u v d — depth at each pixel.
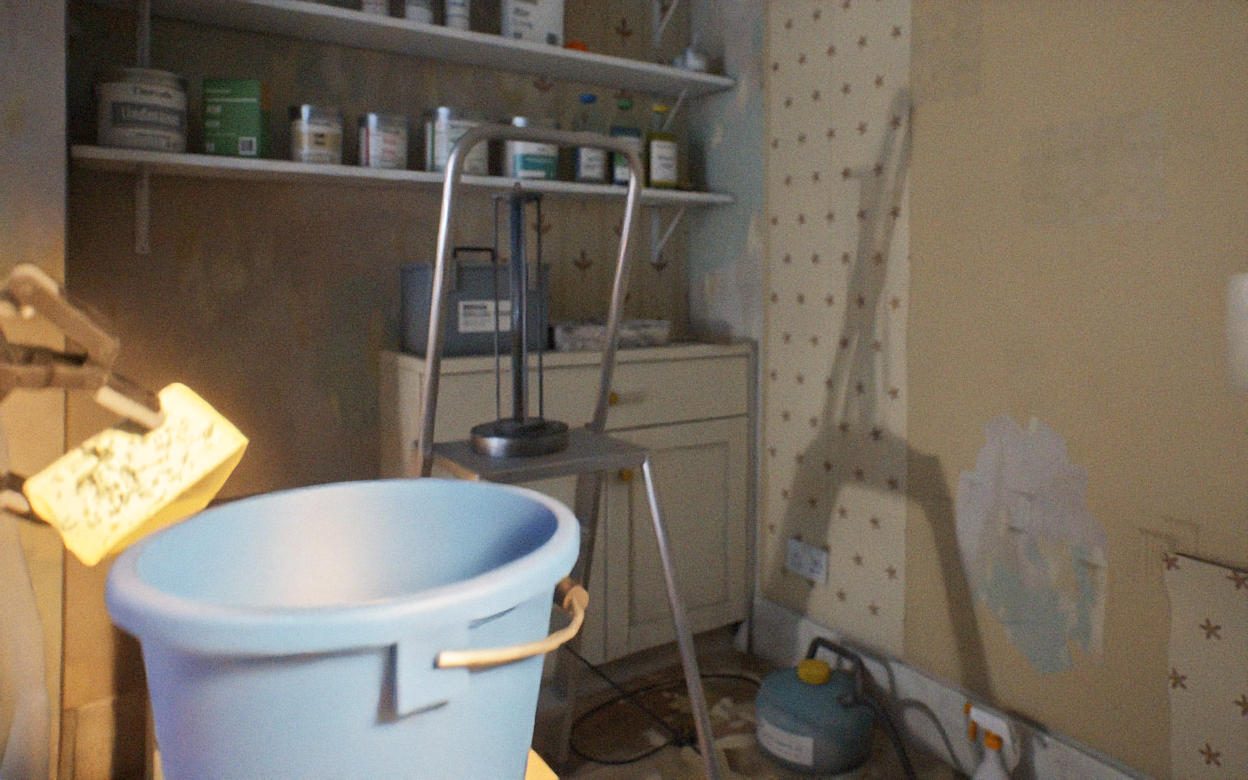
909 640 1.907
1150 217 1.473
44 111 1.397
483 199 2.224
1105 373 1.540
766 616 2.286
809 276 2.179
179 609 0.340
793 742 1.761
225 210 1.864
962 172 1.797
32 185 1.388
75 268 1.704
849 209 2.065
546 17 2.151
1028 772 1.644
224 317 1.865
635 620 2.121
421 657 0.352
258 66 1.900
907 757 1.674
